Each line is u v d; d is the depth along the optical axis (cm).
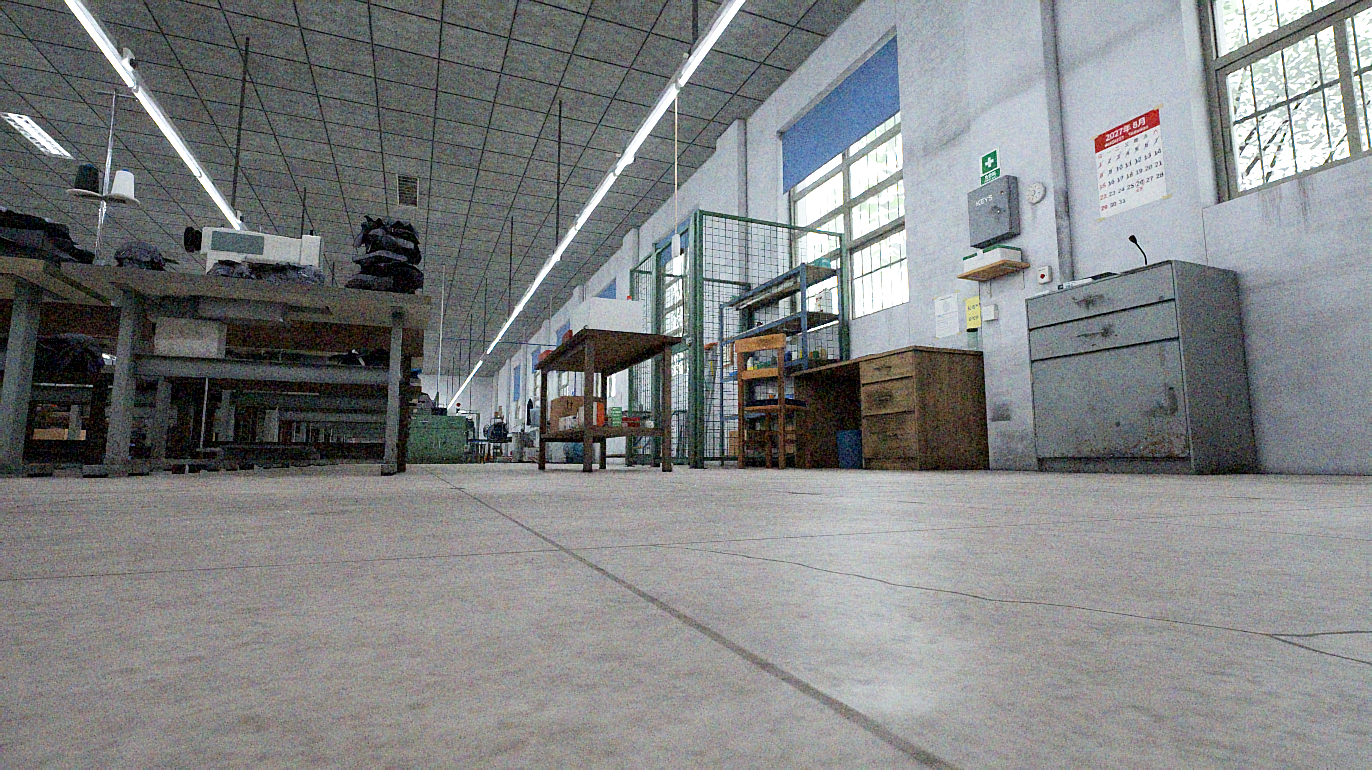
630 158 470.7
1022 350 383.6
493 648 20.2
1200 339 278.0
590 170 888.5
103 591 29.0
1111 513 71.7
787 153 677.1
